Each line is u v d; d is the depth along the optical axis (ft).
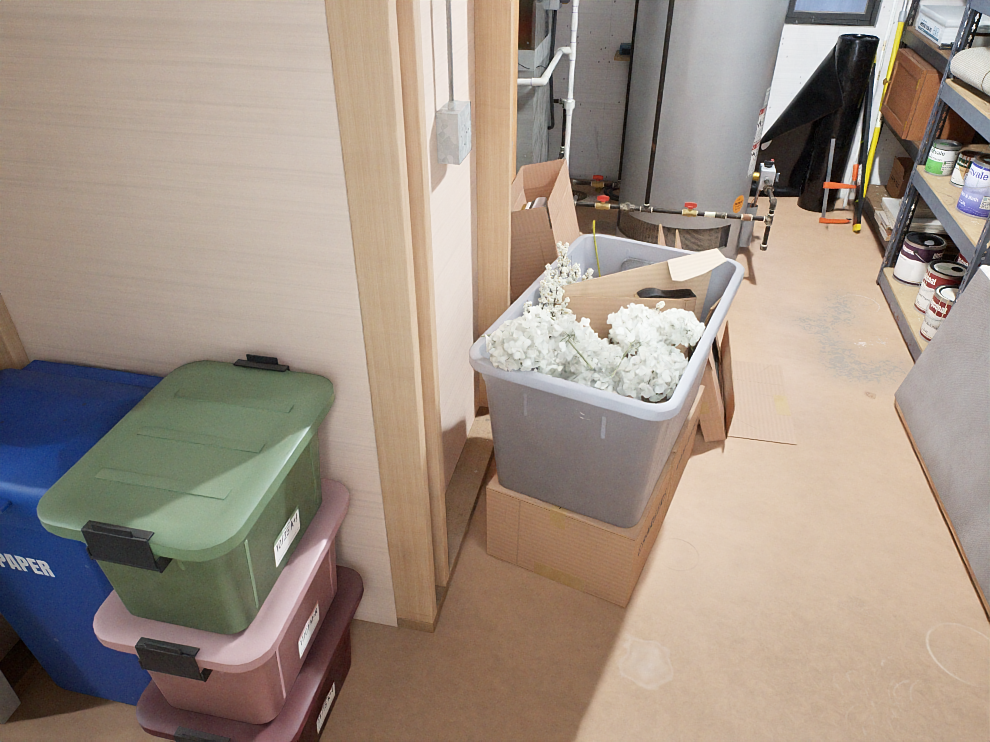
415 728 5.578
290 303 4.657
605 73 14.232
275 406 4.399
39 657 5.481
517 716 5.656
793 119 13.548
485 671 5.974
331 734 5.541
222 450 4.078
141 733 5.550
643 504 6.004
